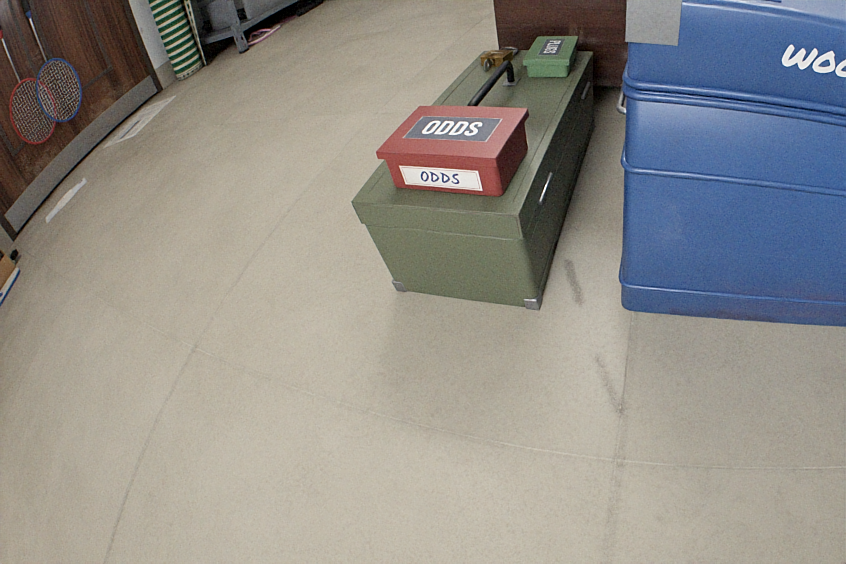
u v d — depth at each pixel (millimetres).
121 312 399
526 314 479
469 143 370
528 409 400
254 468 309
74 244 485
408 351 434
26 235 480
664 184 351
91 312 382
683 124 309
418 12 1370
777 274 418
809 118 289
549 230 502
